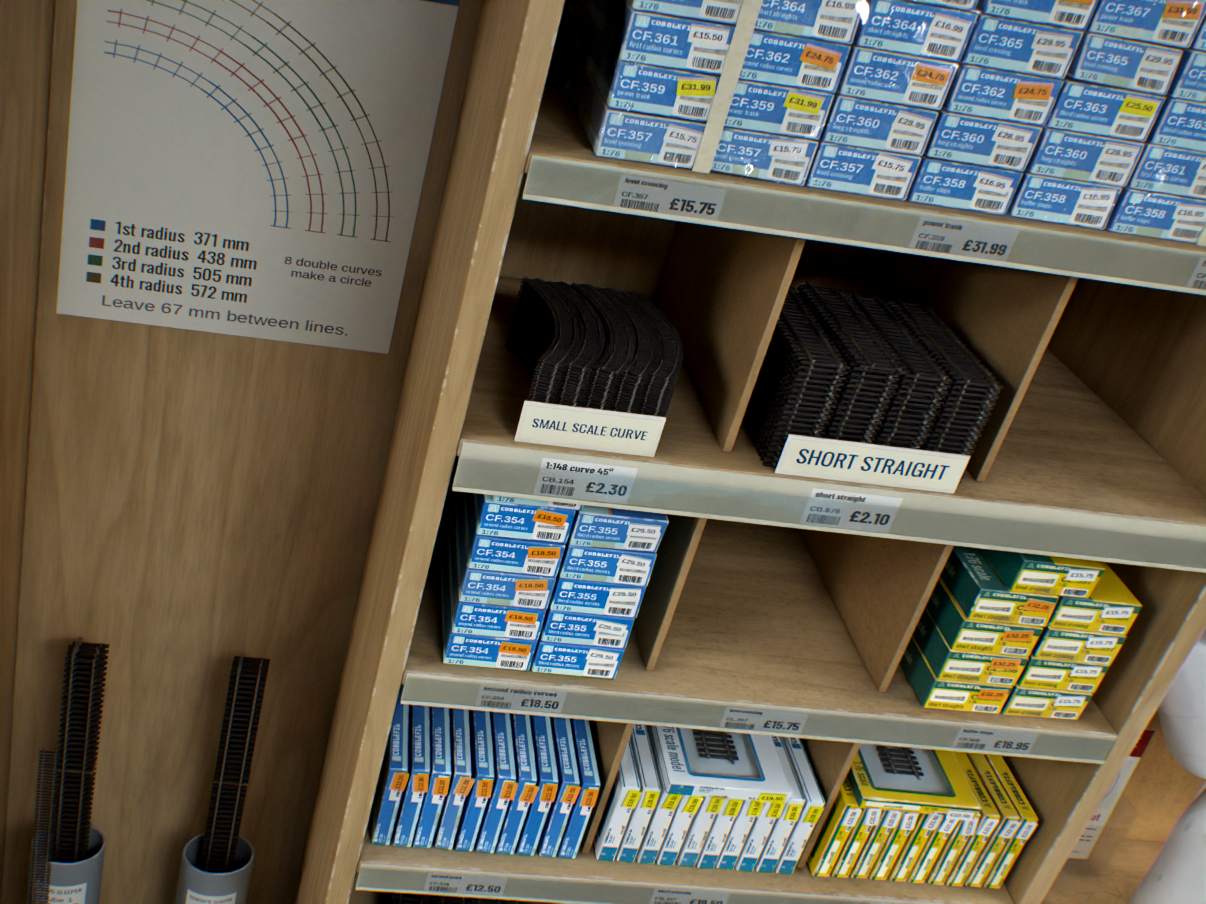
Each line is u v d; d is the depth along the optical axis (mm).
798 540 1341
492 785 1153
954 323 1102
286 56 1149
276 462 1351
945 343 1030
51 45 1132
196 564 1406
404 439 1171
